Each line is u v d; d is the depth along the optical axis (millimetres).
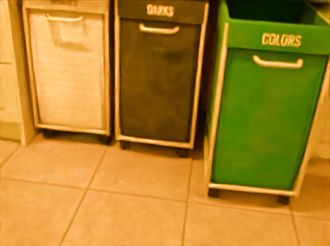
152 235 1403
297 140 1409
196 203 1569
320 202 1615
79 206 1520
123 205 1536
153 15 1530
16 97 1744
